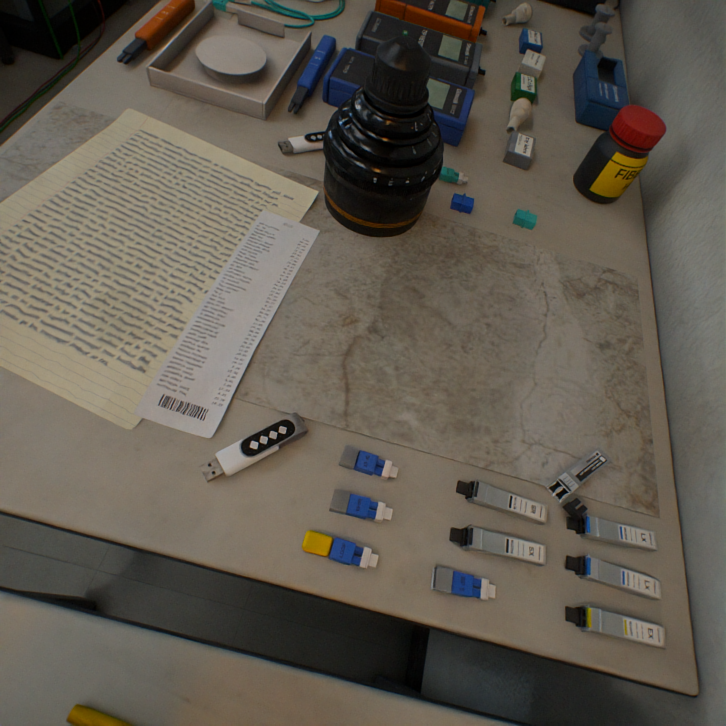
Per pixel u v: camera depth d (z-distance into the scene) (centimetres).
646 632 29.9
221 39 52.7
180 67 51.3
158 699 24.7
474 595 29.4
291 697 25.7
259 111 49.0
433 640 83.7
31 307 34.2
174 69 50.9
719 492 32.8
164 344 34.6
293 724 25.2
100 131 44.4
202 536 28.9
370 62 53.4
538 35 67.9
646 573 32.7
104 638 25.6
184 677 25.3
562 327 42.5
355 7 65.6
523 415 37.1
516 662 53.2
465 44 59.5
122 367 33.1
